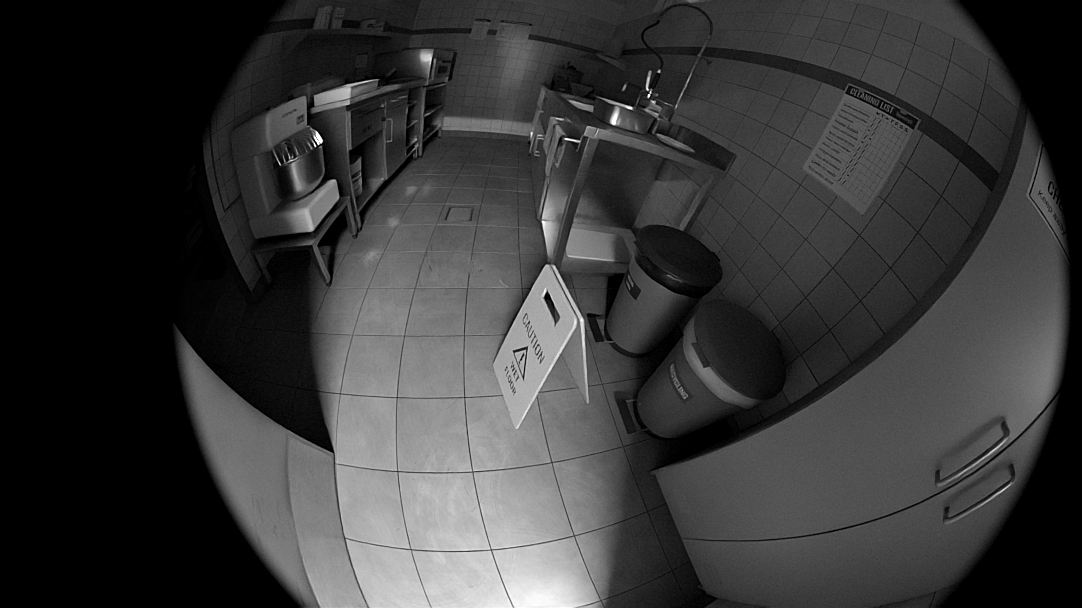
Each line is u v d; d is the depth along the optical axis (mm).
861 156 519
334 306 767
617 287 1626
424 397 772
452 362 923
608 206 1637
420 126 1754
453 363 923
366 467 469
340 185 836
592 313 1405
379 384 702
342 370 634
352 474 414
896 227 460
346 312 792
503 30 1810
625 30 1948
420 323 967
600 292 1542
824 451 329
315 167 520
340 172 786
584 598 445
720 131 1081
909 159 368
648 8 1509
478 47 1869
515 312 1226
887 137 412
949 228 290
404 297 1009
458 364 930
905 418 205
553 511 676
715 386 654
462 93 2267
